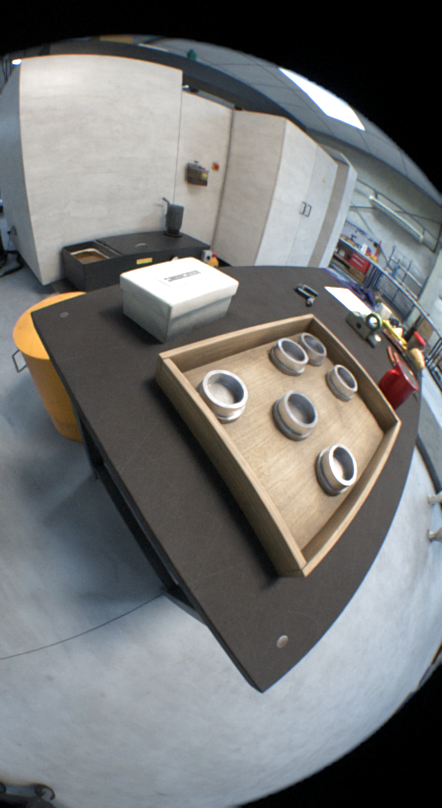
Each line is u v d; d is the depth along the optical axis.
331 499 0.249
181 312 0.334
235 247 1.897
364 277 2.743
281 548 0.199
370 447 0.288
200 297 0.333
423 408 1.361
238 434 0.297
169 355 0.299
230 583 0.214
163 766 0.300
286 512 0.246
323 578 0.202
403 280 2.520
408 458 0.279
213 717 0.505
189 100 0.551
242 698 0.550
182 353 0.305
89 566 0.924
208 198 1.591
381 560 0.801
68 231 1.449
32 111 0.451
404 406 0.353
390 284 3.132
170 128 0.848
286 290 0.538
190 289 0.337
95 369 0.351
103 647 0.743
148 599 0.858
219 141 0.994
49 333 0.394
